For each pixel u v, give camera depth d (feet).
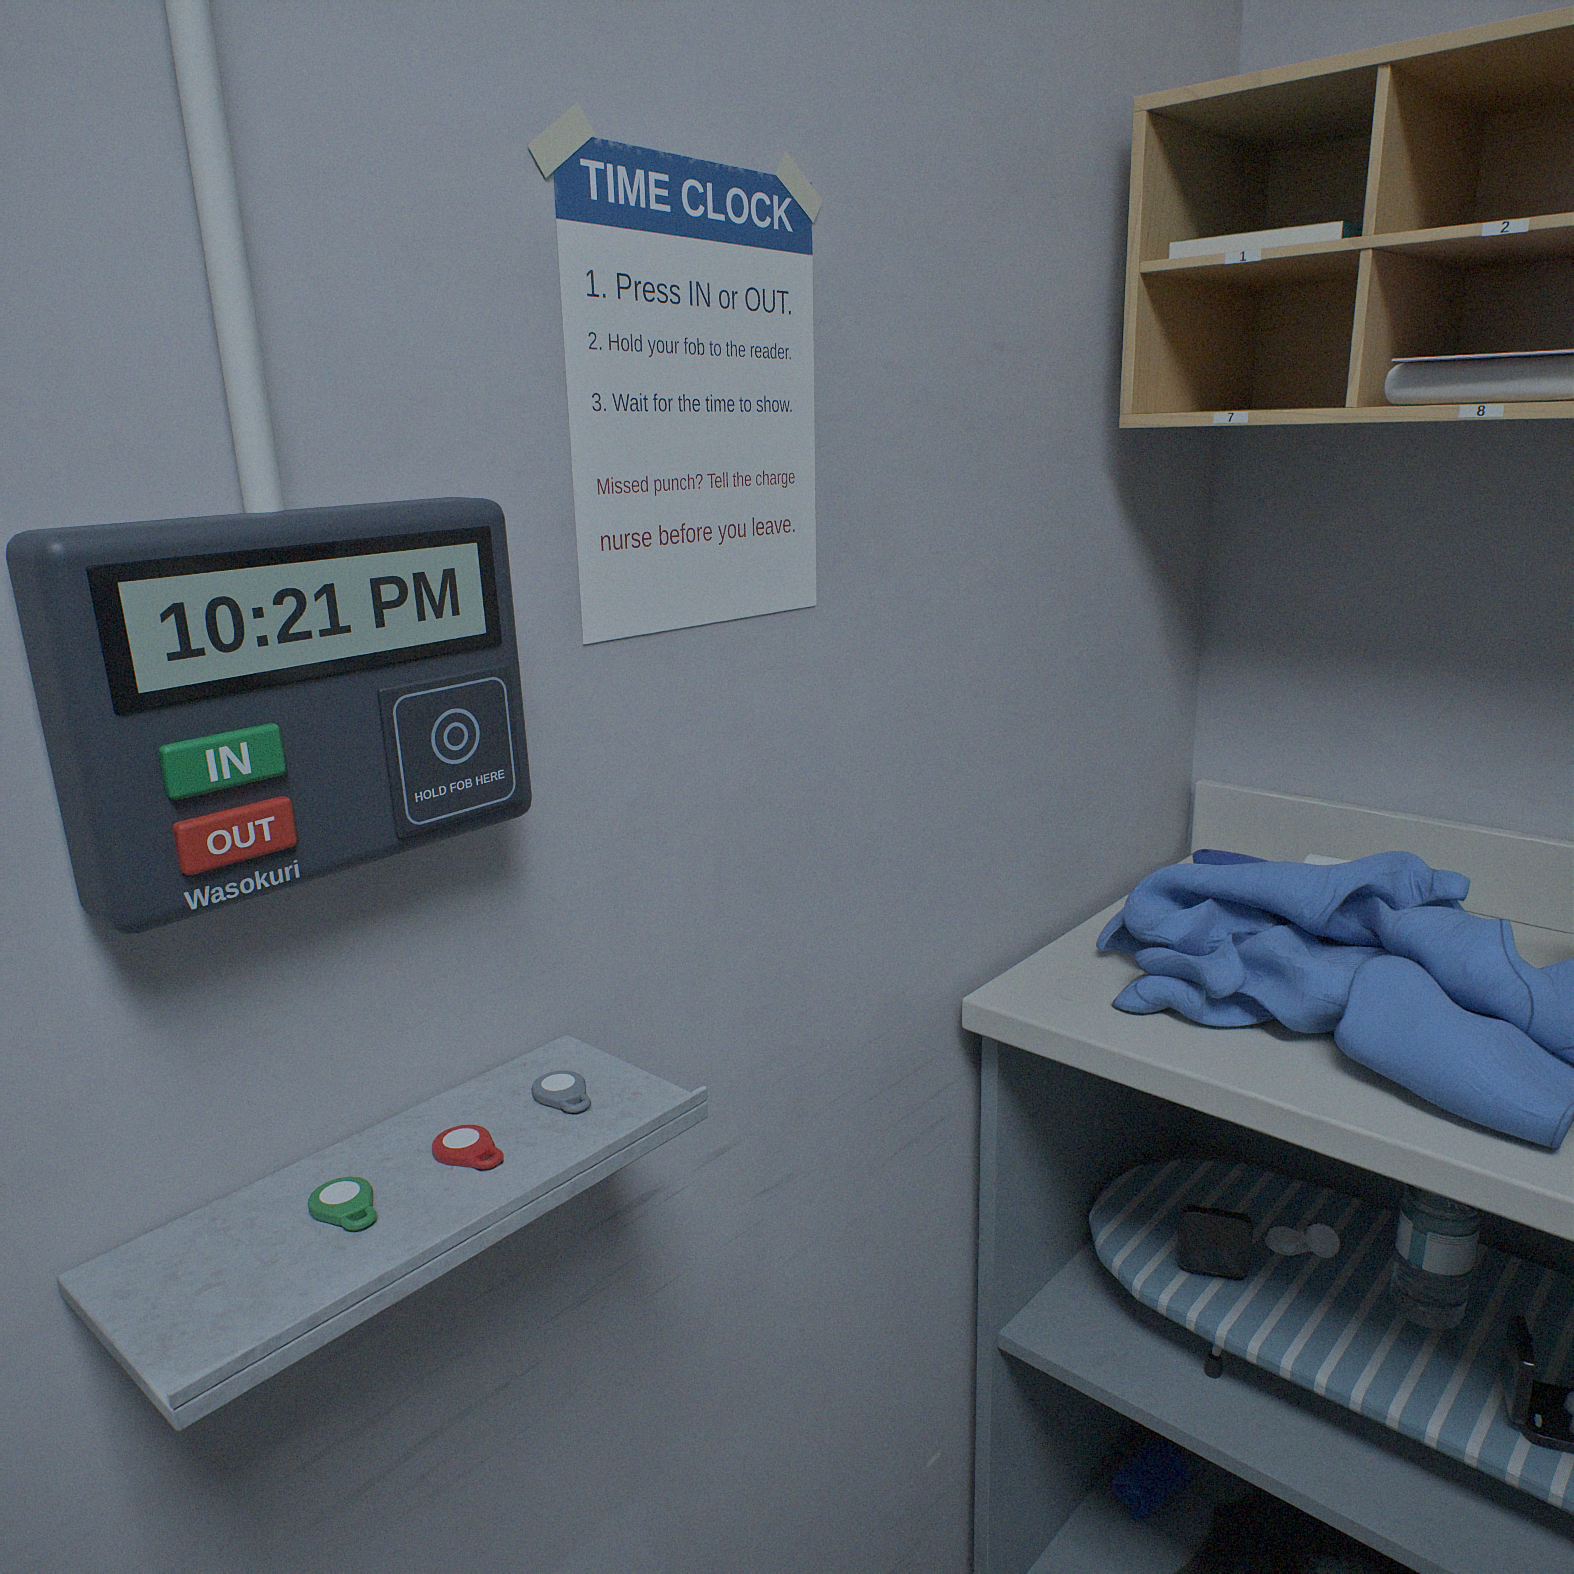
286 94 1.839
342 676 1.883
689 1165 2.950
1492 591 3.945
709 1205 3.032
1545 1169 2.775
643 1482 3.026
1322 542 4.255
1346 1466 3.538
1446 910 3.198
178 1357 1.701
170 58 1.716
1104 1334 4.073
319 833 1.900
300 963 2.100
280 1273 1.864
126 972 1.886
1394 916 3.234
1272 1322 3.756
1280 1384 3.841
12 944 1.760
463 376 2.139
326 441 1.977
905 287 2.988
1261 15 3.991
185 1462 2.100
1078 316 3.596
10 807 1.728
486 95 2.081
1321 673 4.363
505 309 2.178
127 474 1.766
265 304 1.869
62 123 1.634
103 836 1.675
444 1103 2.319
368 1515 2.412
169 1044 1.955
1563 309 3.624
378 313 2.005
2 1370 1.850
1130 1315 4.154
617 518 2.442
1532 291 3.663
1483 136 3.652
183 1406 1.618
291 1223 1.981
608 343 2.353
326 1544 2.349
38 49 1.600
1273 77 3.183
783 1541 3.545
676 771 2.690
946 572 3.321
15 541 1.624
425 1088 2.338
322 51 1.868
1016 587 3.598
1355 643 4.262
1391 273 3.274
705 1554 3.271
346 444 2.003
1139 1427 5.275
